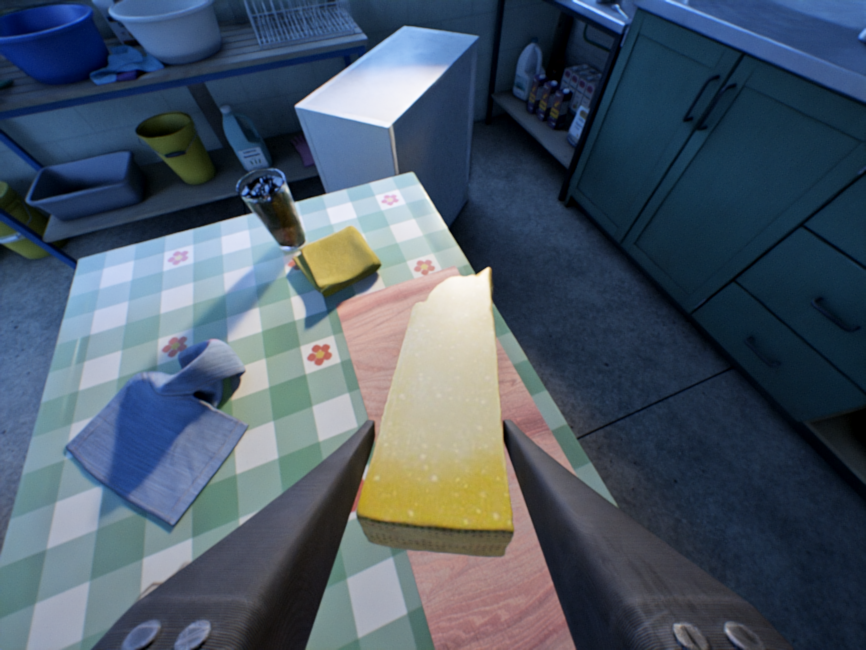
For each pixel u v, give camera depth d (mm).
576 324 1445
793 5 965
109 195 1548
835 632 897
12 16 1172
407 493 114
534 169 2061
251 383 531
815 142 840
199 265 674
